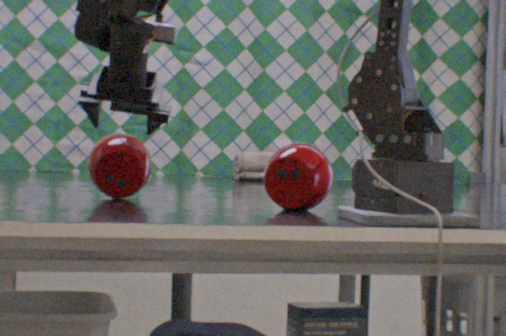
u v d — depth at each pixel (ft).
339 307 11.586
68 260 4.813
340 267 5.038
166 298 17.393
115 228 4.813
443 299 11.580
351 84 5.301
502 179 19.387
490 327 9.529
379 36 5.331
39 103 9.050
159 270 4.888
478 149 9.693
